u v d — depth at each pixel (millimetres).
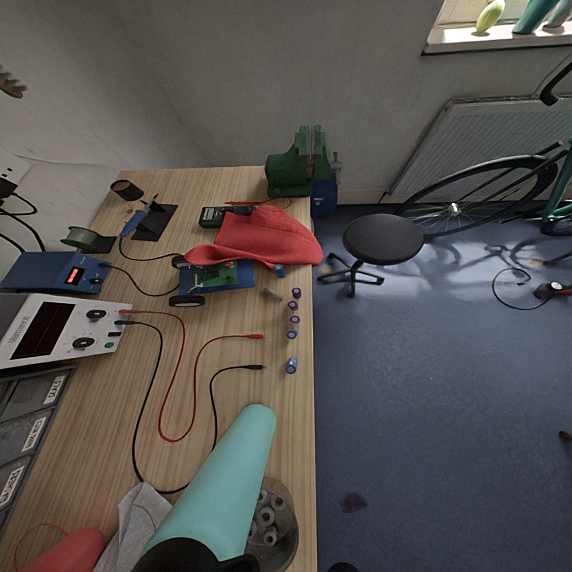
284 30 613
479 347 1026
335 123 897
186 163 930
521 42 615
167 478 280
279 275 377
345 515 796
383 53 663
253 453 201
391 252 676
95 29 522
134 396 326
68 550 231
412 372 995
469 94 778
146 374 339
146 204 465
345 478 842
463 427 892
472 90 764
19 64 382
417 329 1080
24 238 389
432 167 1058
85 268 374
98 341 319
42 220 416
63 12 452
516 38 607
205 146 1022
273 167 441
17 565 252
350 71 711
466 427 892
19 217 382
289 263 387
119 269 411
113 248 458
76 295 411
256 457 199
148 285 412
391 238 700
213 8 572
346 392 974
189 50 661
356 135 953
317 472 855
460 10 634
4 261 363
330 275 1156
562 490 792
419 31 612
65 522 267
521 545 738
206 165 1123
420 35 621
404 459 857
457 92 772
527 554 728
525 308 1095
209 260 374
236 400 316
